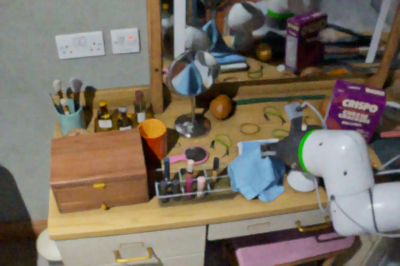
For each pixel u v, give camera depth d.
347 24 1.365
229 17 1.281
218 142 1.394
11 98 1.417
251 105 1.530
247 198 1.225
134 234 1.189
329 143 0.871
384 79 1.552
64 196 1.125
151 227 1.171
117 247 1.221
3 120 1.474
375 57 1.483
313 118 1.493
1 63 1.315
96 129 1.412
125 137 1.212
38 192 1.765
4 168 1.636
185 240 1.252
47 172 1.693
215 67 1.306
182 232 1.220
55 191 1.105
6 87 1.382
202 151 1.350
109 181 1.121
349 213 0.868
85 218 1.167
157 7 1.207
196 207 1.210
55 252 1.638
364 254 1.616
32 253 1.909
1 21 1.215
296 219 1.281
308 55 1.430
